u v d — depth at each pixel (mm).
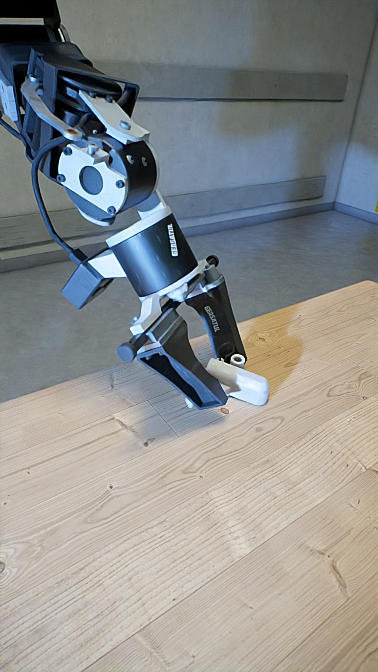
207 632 218
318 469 312
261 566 249
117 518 270
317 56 2720
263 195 3001
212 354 429
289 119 2834
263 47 2467
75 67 330
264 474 305
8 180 2024
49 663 204
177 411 356
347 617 228
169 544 257
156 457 313
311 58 2701
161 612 225
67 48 371
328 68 2819
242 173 2823
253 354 433
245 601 232
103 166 284
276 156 2924
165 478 298
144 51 2100
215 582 240
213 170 2677
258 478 302
